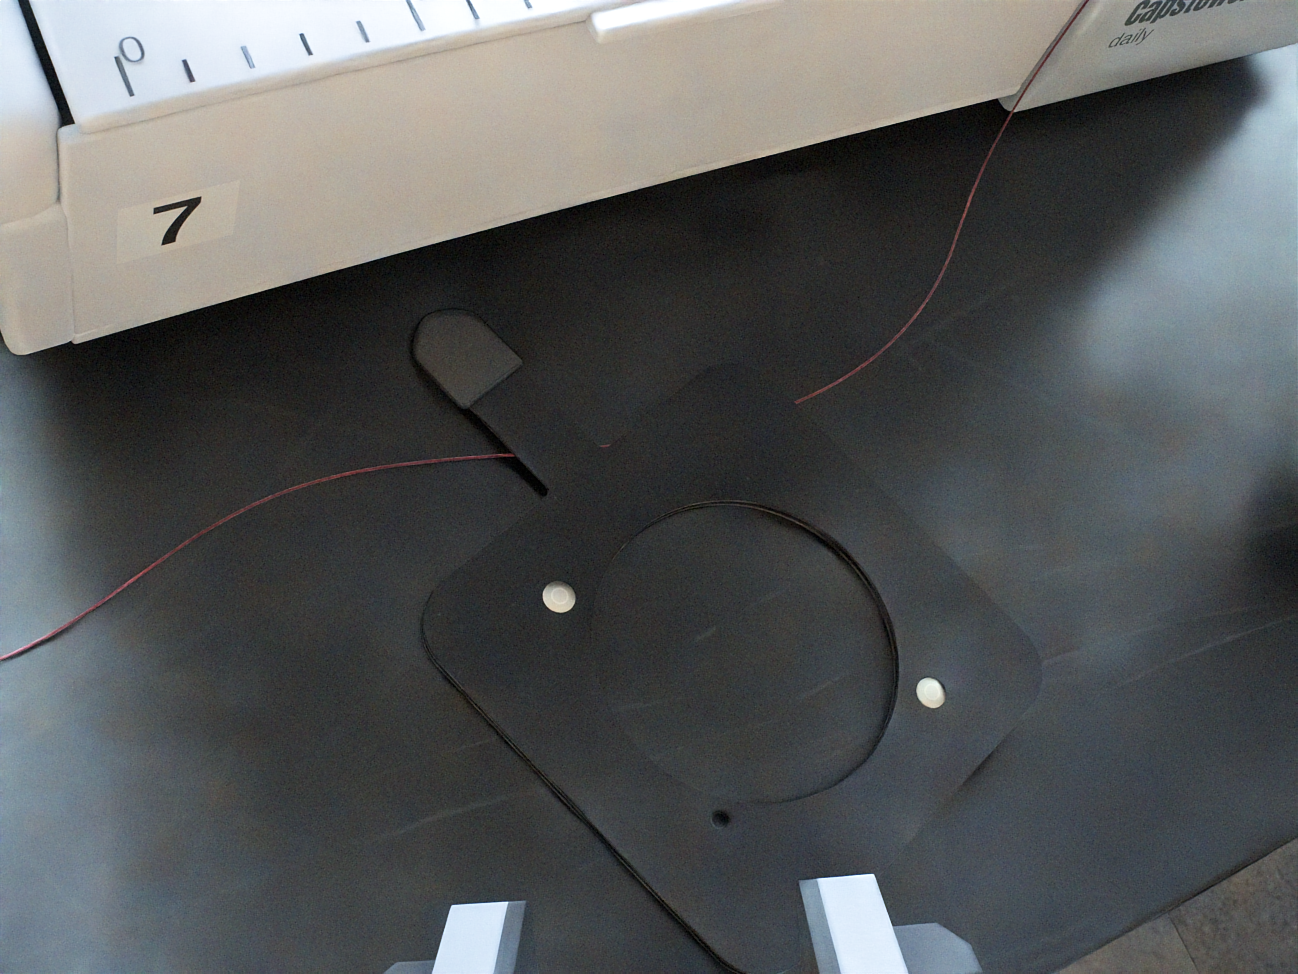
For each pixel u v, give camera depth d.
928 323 0.385
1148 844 0.340
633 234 0.373
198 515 0.317
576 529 0.334
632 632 0.331
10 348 0.298
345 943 0.290
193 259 0.298
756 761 0.326
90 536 0.309
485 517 0.333
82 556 0.307
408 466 0.334
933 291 0.388
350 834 0.298
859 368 0.373
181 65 0.256
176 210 0.281
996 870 0.329
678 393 0.354
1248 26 0.416
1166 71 0.426
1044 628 0.357
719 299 0.372
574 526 0.334
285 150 0.281
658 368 0.360
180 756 0.296
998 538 0.364
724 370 0.360
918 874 0.324
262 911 0.288
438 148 0.303
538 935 0.299
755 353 0.368
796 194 0.391
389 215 0.317
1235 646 0.368
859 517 0.353
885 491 0.361
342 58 0.265
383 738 0.308
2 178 0.250
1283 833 0.350
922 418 0.372
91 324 0.301
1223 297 0.414
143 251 0.287
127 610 0.305
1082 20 0.375
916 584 0.349
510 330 0.354
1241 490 0.388
